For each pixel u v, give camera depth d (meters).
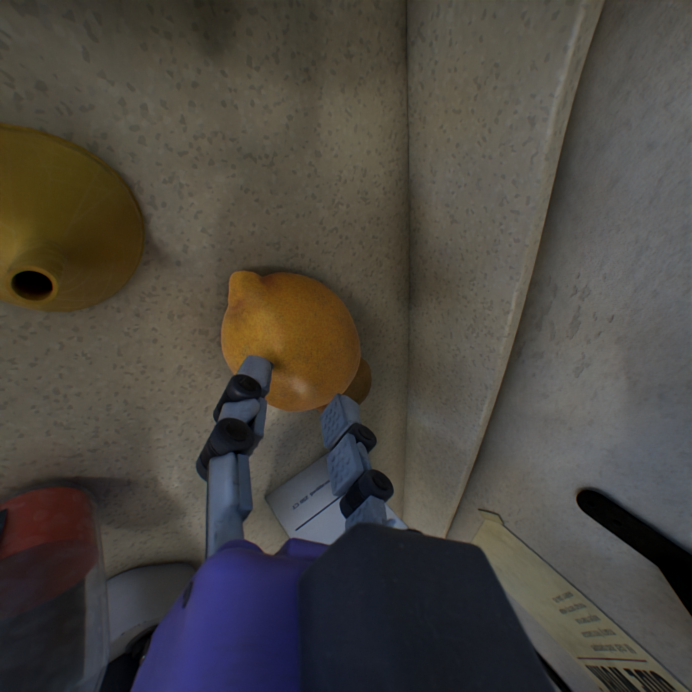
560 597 0.397
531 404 0.294
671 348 0.177
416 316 0.303
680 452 0.198
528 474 0.342
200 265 0.168
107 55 0.105
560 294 0.222
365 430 0.137
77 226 0.100
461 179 0.195
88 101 0.108
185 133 0.133
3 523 0.137
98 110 0.110
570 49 0.121
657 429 0.204
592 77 0.149
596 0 0.115
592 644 0.389
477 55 0.148
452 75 0.163
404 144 0.212
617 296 0.189
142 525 0.224
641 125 0.143
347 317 0.180
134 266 0.139
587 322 0.214
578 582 0.354
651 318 0.178
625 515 0.249
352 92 0.171
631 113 0.144
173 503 0.235
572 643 0.429
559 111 0.137
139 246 0.136
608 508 0.261
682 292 0.160
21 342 0.128
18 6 0.091
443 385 0.320
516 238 0.185
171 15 0.110
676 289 0.162
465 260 0.225
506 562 0.475
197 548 0.280
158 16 0.108
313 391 0.168
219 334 0.195
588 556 0.319
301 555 0.062
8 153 0.093
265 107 0.148
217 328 0.193
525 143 0.153
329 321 0.162
